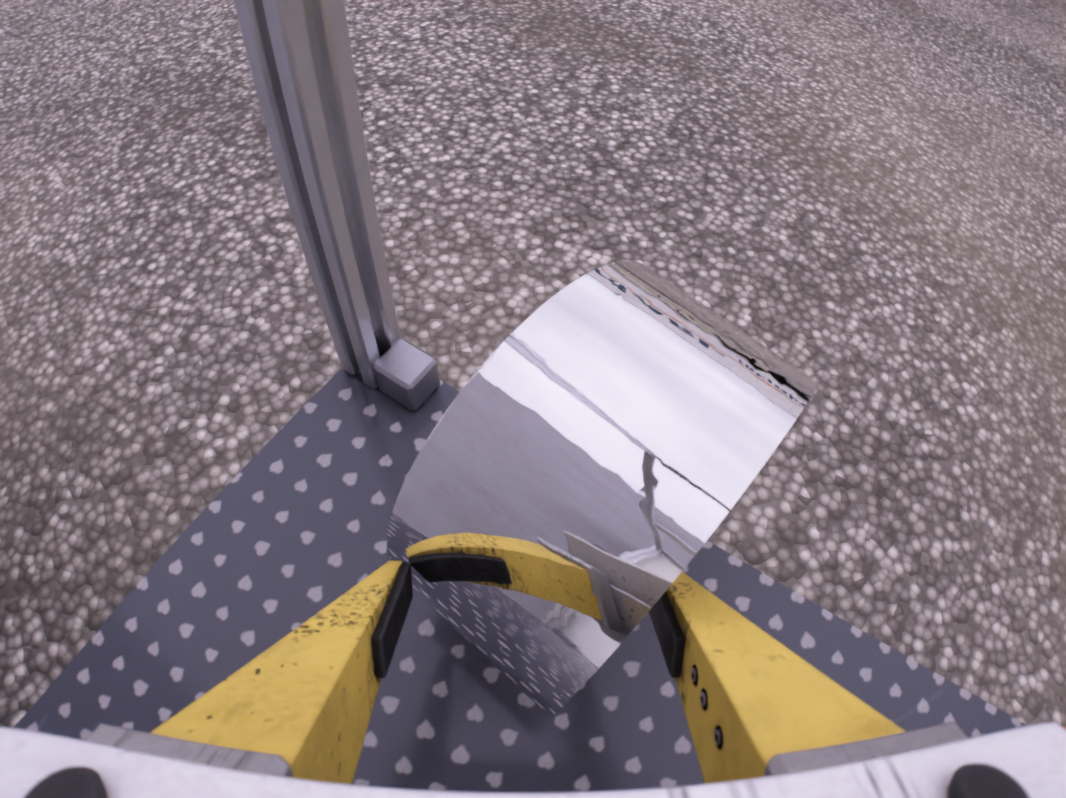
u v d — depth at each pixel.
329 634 0.100
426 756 0.172
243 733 0.070
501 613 0.122
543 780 0.170
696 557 0.213
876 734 0.068
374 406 0.241
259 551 0.205
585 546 0.111
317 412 0.238
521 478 0.116
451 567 0.127
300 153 0.152
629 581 0.107
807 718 0.074
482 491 0.119
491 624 0.125
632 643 0.196
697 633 0.102
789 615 0.202
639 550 0.107
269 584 0.199
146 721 0.168
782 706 0.078
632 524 0.109
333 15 0.128
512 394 0.120
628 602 0.107
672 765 0.174
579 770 0.172
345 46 0.137
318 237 0.186
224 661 0.182
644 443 0.113
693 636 0.102
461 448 0.122
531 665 0.122
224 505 0.213
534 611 0.116
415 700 0.182
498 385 0.121
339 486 0.221
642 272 0.147
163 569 0.198
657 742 0.178
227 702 0.076
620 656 0.193
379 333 0.233
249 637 0.188
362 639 0.101
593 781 0.170
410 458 0.229
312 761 0.072
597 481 0.112
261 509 0.214
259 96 0.143
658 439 0.113
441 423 0.124
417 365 0.231
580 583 0.111
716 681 0.088
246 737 0.069
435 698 0.182
